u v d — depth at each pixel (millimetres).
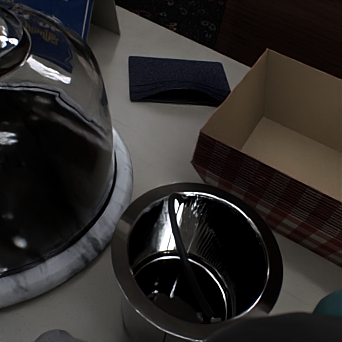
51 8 375
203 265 257
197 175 312
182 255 158
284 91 315
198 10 2671
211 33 2485
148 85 368
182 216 225
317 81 302
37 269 223
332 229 227
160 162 315
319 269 270
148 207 199
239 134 289
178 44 440
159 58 405
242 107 285
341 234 226
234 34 559
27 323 218
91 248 238
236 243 219
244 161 231
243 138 297
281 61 309
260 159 293
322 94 304
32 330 216
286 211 238
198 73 394
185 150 329
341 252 246
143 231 215
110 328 223
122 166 285
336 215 219
